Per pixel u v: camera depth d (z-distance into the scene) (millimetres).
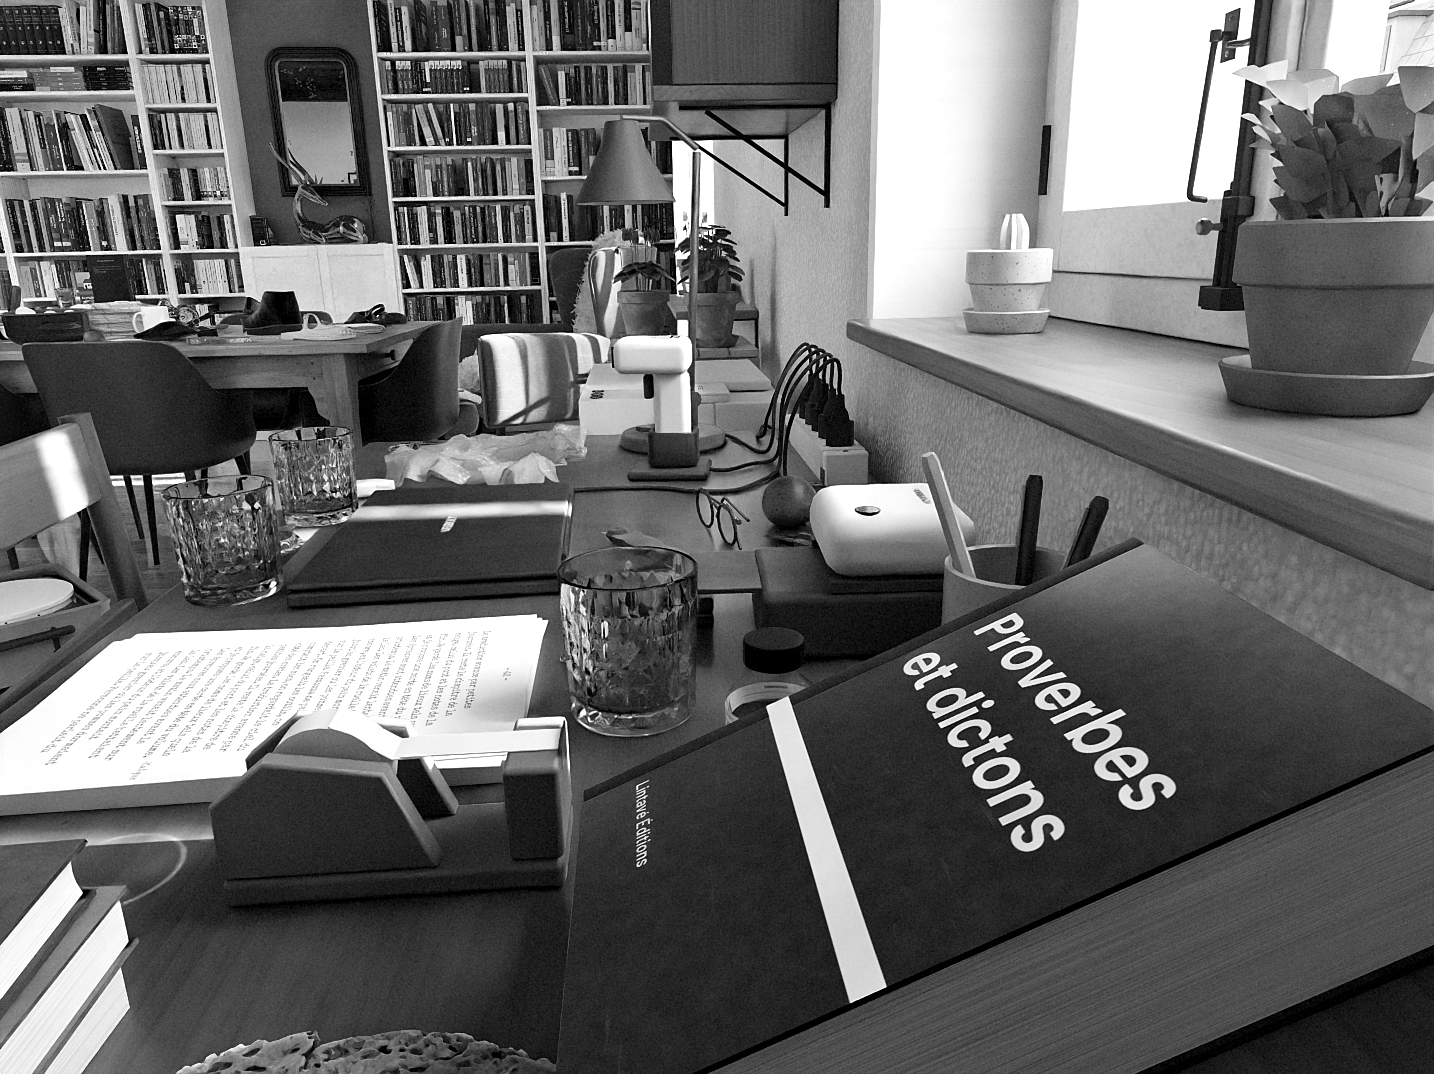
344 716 442
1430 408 555
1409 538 350
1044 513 744
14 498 880
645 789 347
